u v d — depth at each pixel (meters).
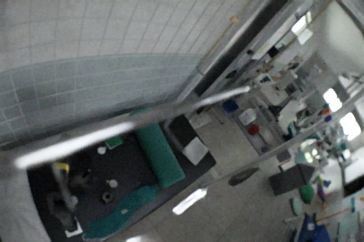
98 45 0.693
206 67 1.429
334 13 1.432
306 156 4.144
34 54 0.494
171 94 1.678
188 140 1.445
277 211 2.301
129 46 0.822
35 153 0.150
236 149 2.610
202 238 1.528
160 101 1.669
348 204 4.036
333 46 3.028
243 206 2.034
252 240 1.777
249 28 1.352
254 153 2.810
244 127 1.431
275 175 2.527
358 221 2.557
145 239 1.277
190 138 1.469
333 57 4.116
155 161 1.100
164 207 1.549
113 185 0.924
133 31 0.748
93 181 0.883
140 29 0.763
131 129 0.249
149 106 1.617
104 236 0.732
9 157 0.127
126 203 0.906
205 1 0.813
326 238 1.562
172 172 1.084
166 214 1.515
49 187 0.720
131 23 0.698
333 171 5.281
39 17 0.391
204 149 1.415
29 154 0.145
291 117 5.107
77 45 0.616
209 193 1.902
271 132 3.566
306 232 1.645
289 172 2.321
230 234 1.700
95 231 0.724
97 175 0.916
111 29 0.661
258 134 1.494
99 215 0.792
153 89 1.380
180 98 1.746
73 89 0.818
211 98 0.394
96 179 0.900
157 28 0.822
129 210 0.892
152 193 1.024
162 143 1.177
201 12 0.882
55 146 0.169
